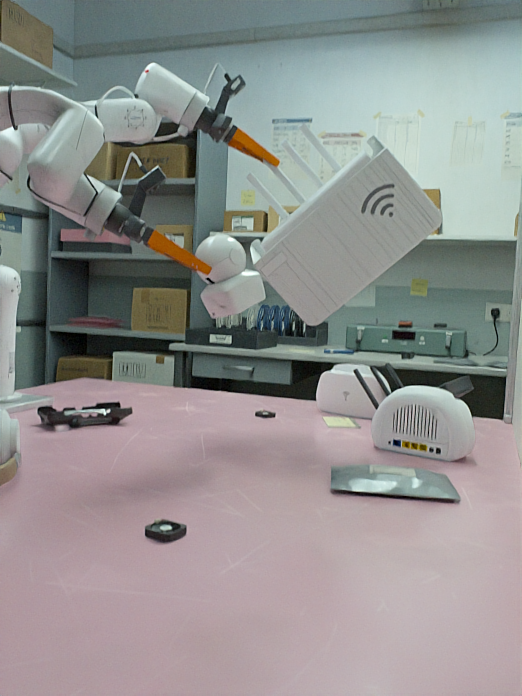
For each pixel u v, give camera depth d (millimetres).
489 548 776
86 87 3602
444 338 2714
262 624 573
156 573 667
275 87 3237
